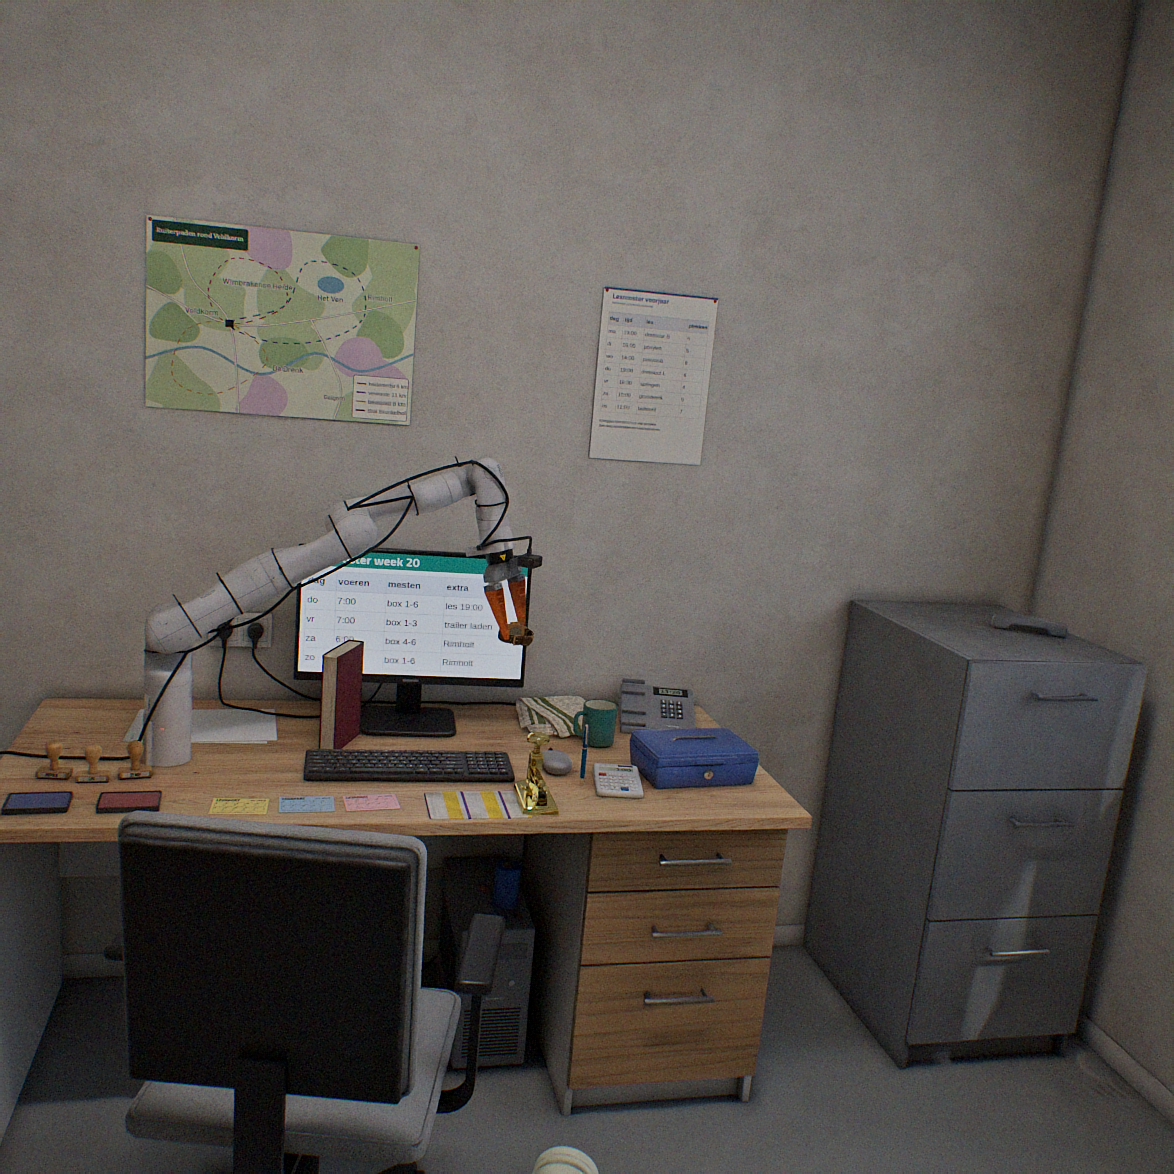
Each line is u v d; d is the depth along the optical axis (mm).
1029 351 3053
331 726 2458
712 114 2714
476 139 2603
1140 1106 2699
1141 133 2868
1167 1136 2598
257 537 2692
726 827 2321
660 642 2996
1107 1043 2864
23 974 2390
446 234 2635
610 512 2882
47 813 2058
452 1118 2443
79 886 2784
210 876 1530
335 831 1551
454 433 2745
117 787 2197
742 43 2693
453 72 2559
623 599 2944
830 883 3145
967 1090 2701
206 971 1575
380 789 2301
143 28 2398
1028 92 2886
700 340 2829
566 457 2823
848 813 3057
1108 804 2696
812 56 2738
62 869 2714
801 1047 2812
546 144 2641
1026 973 2756
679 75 2676
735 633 3041
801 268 2852
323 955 1561
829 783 3172
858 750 3015
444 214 2624
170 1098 1746
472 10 2539
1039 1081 2761
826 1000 3032
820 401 2946
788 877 3256
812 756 3183
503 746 2609
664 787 2436
